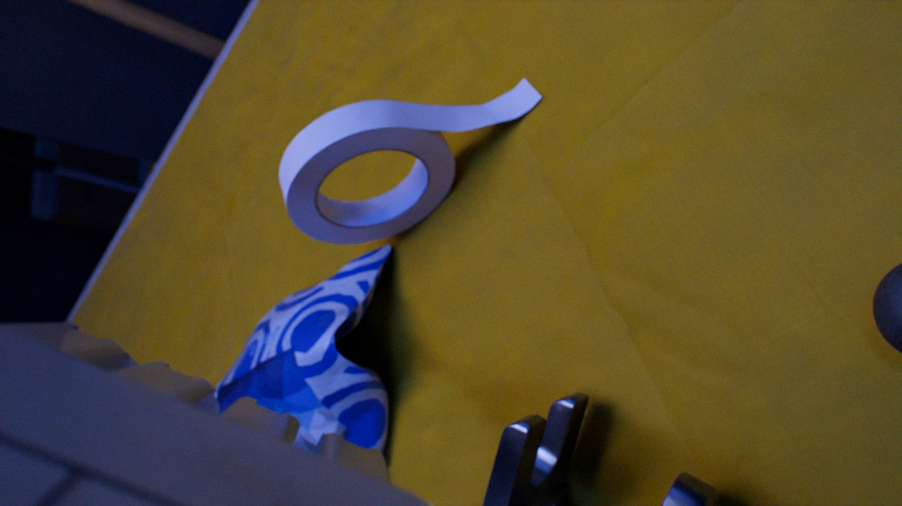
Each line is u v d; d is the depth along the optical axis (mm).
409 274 407
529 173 345
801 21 252
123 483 59
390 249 416
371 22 487
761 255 249
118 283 855
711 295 261
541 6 358
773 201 249
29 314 2884
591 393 296
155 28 765
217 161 667
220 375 584
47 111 966
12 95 925
